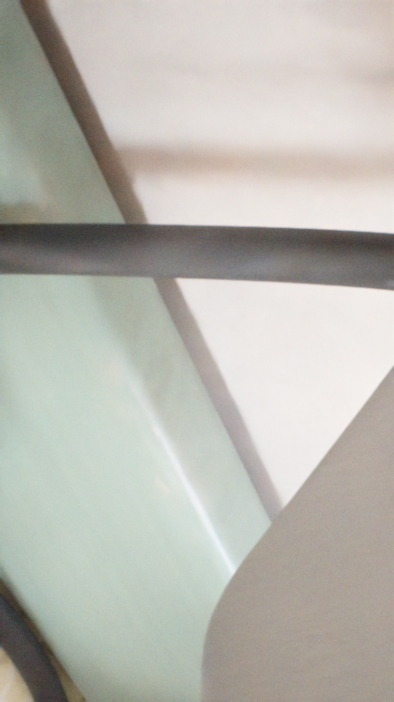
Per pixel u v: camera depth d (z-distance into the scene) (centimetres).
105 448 23.9
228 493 25.0
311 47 18.8
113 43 20.1
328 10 18.2
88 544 26.6
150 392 22.8
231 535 25.2
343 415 24.2
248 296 23.0
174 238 18.4
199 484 24.2
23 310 22.0
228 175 21.2
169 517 24.7
